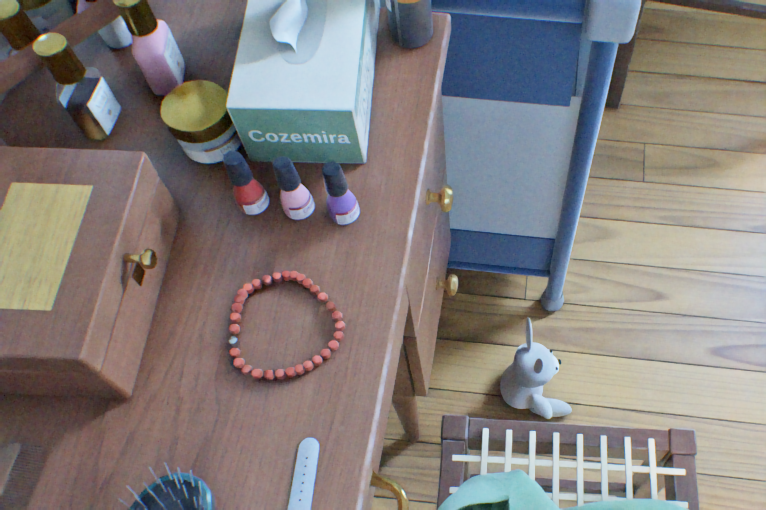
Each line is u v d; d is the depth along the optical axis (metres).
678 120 1.734
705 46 1.840
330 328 0.643
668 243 1.582
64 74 0.662
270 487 0.581
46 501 0.573
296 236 0.685
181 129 0.672
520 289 1.527
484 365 1.448
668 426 1.398
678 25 1.872
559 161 1.107
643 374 1.445
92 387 0.588
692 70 1.804
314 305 0.653
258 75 0.670
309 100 0.658
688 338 1.481
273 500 0.576
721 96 1.768
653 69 1.804
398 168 0.722
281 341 0.637
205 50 0.786
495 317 1.496
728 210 1.622
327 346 0.636
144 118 0.744
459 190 1.199
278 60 0.679
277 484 0.582
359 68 0.683
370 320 0.647
